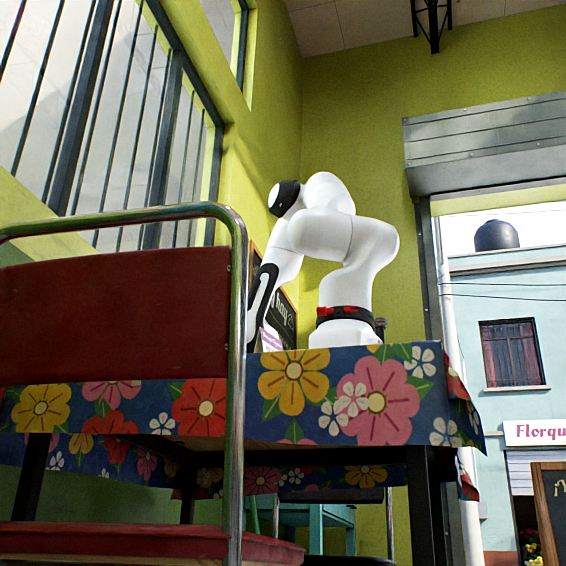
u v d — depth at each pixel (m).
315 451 1.617
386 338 3.563
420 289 3.639
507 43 4.287
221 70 2.779
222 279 0.707
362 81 4.533
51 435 1.103
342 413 0.886
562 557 2.357
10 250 1.272
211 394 0.963
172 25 2.401
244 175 2.970
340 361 0.929
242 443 0.621
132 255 0.737
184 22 2.387
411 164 3.576
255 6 3.555
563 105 3.453
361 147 4.255
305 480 1.662
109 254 0.748
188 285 0.710
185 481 1.682
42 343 0.728
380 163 4.145
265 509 2.383
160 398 0.992
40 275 0.764
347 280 1.191
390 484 1.593
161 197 2.148
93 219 0.757
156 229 2.083
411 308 3.602
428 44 4.504
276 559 0.712
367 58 4.624
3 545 0.617
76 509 1.405
